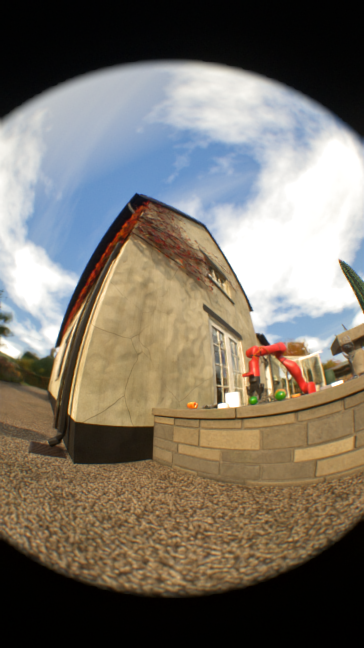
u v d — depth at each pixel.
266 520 0.144
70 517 0.141
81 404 0.785
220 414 0.732
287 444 0.432
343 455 0.192
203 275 2.974
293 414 0.482
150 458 0.930
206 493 0.424
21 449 0.419
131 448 0.876
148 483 0.530
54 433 0.994
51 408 2.468
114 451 0.784
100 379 0.945
